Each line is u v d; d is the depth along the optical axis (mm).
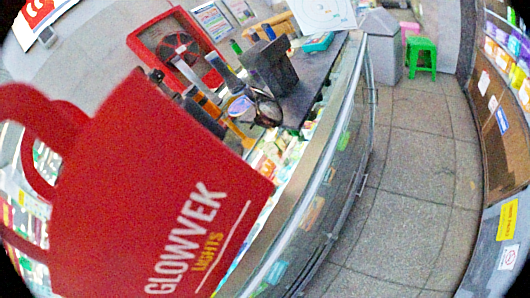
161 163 102
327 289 649
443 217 544
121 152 77
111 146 71
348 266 698
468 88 683
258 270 168
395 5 2902
